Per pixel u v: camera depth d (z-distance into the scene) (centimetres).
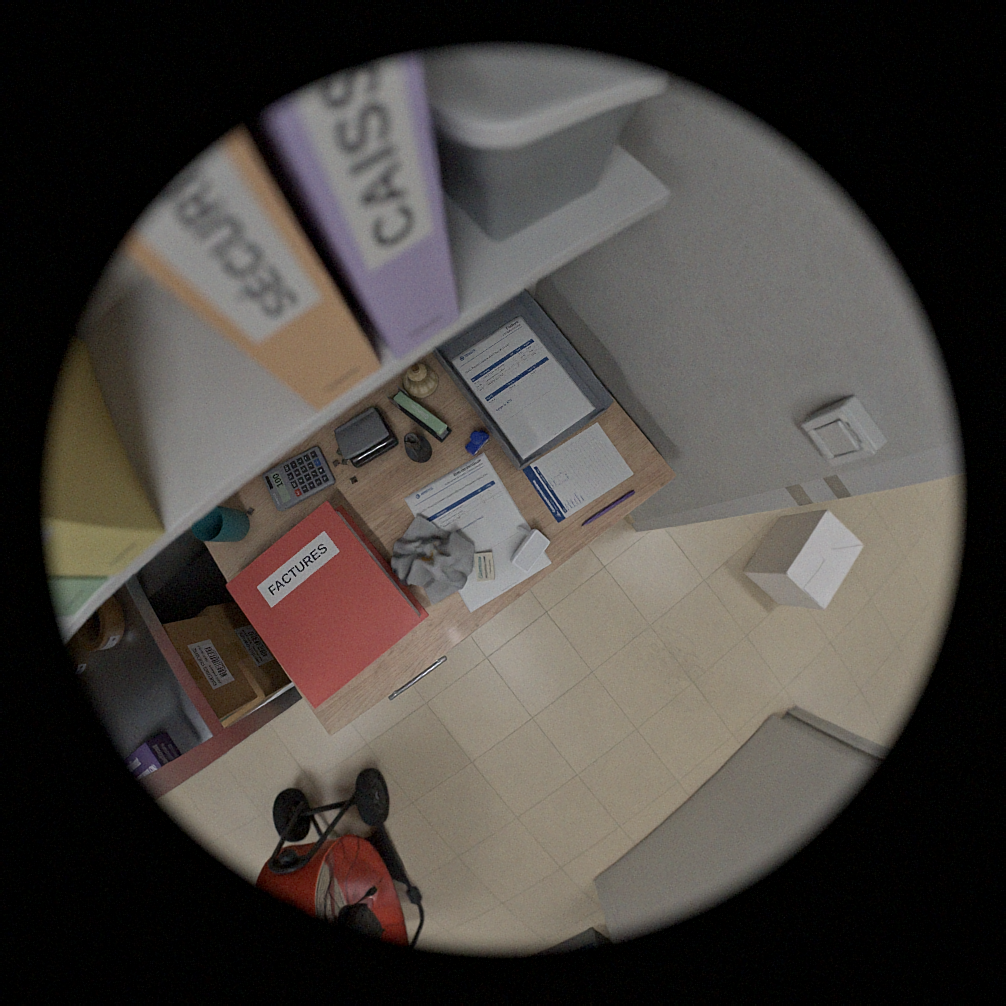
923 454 43.2
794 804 110.5
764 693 155.7
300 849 112.7
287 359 28.9
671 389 84.4
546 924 141.2
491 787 150.2
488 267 39.9
